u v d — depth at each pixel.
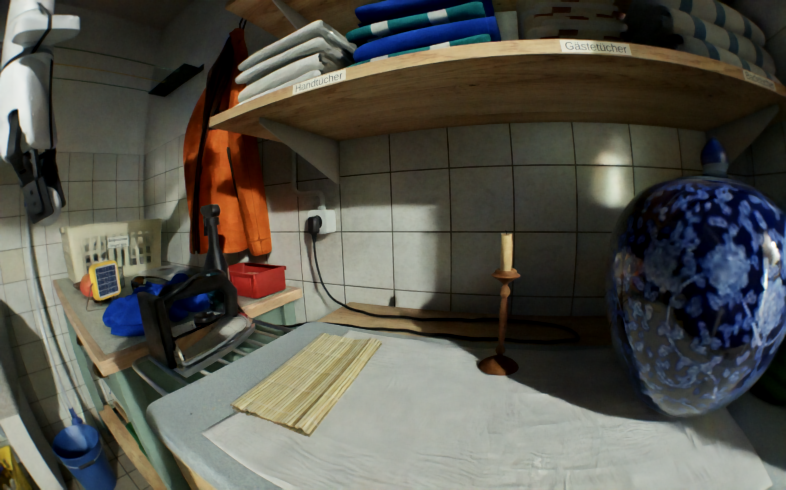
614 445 0.181
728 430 0.105
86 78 0.879
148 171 1.297
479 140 0.648
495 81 0.391
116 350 0.373
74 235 0.727
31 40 0.088
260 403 0.295
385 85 0.420
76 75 0.815
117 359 0.357
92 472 0.504
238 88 0.757
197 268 1.132
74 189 0.935
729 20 0.149
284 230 0.899
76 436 0.605
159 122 1.223
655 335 0.172
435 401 0.320
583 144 0.551
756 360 0.082
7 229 0.565
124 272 0.958
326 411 0.292
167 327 0.349
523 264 0.634
